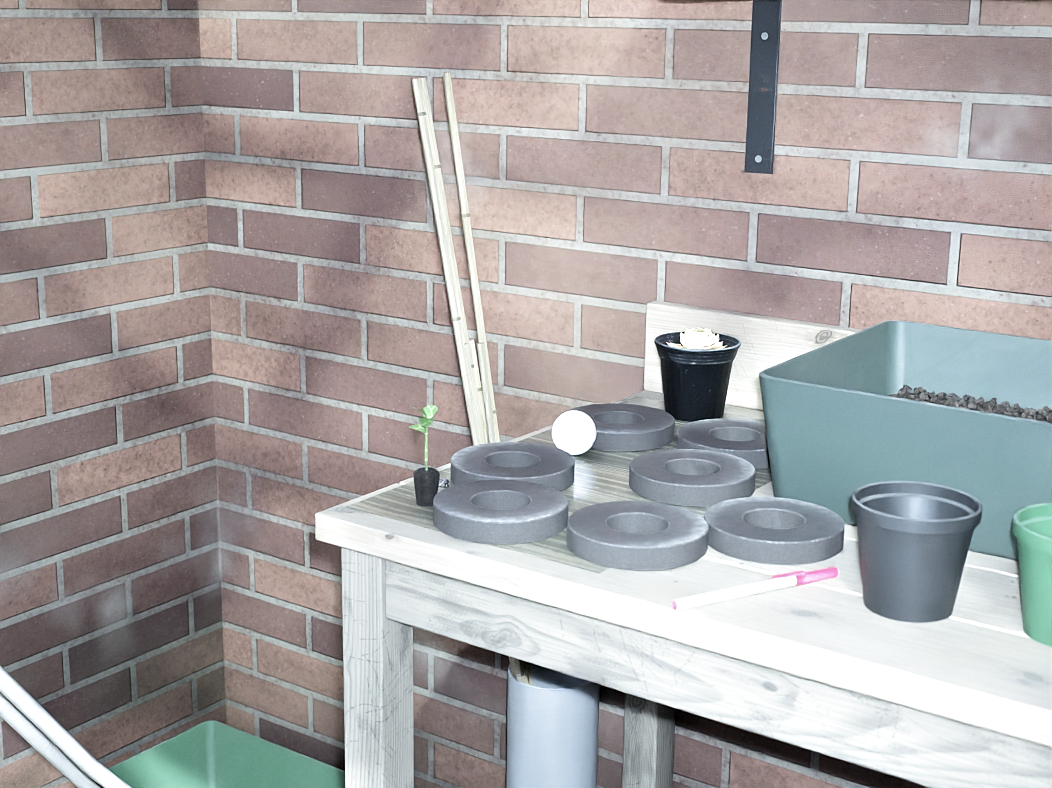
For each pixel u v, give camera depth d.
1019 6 1.406
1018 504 1.167
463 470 1.333
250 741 2.093
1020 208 1.442
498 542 1.204
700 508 1.299
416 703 2.039
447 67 1.802
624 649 1.147
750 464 1.360
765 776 1.736
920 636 1.043
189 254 2.076
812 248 1.575
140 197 1.991
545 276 1.779
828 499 1.265
